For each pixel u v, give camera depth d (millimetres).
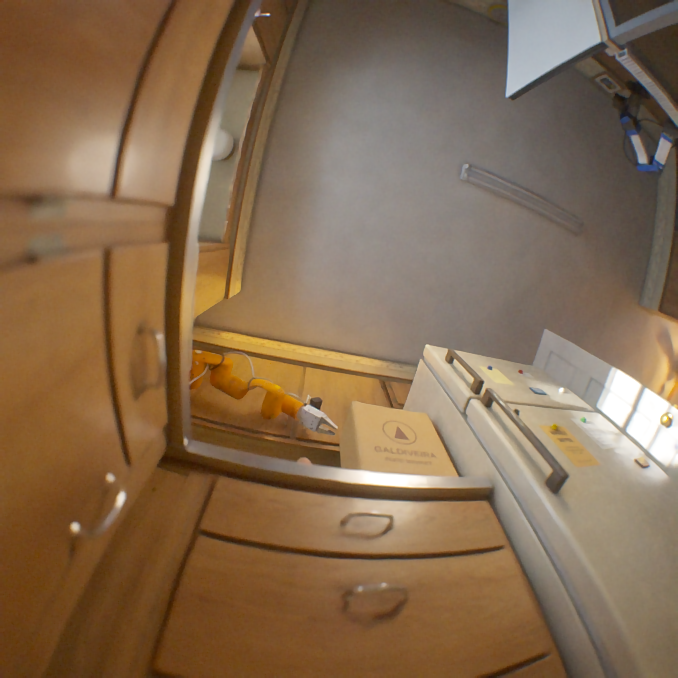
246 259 1950
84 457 254
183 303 469
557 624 256
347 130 1659
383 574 401
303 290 2027
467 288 2022
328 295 2040
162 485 501
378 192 1806
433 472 764
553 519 408
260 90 1281
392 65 1469
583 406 962
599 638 157
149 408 427
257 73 1263
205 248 1270
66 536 196
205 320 2091
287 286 2017
